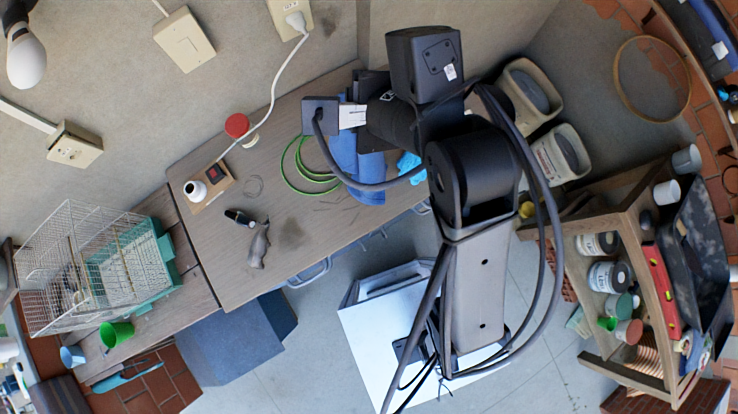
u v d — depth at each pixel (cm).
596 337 122.7
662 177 75.0
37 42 16.0
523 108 129.8
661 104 76.6
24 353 48.8
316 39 64.0
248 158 74.1
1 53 16.2
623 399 123.1
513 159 19.5
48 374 55.6
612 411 121.7
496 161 19.4
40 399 45.0
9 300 39.0
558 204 159.6
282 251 70.1
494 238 22.6
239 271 69.2
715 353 57.8
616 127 108.6
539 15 105.4
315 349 146.2
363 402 140.9
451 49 20.6
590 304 126.0
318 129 26.0
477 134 20.7
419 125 24.0
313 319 149.0
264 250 65.8
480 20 90.2
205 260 69.6
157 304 73.0
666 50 63.8
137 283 69.3
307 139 74.9
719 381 62.4
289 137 75.0
